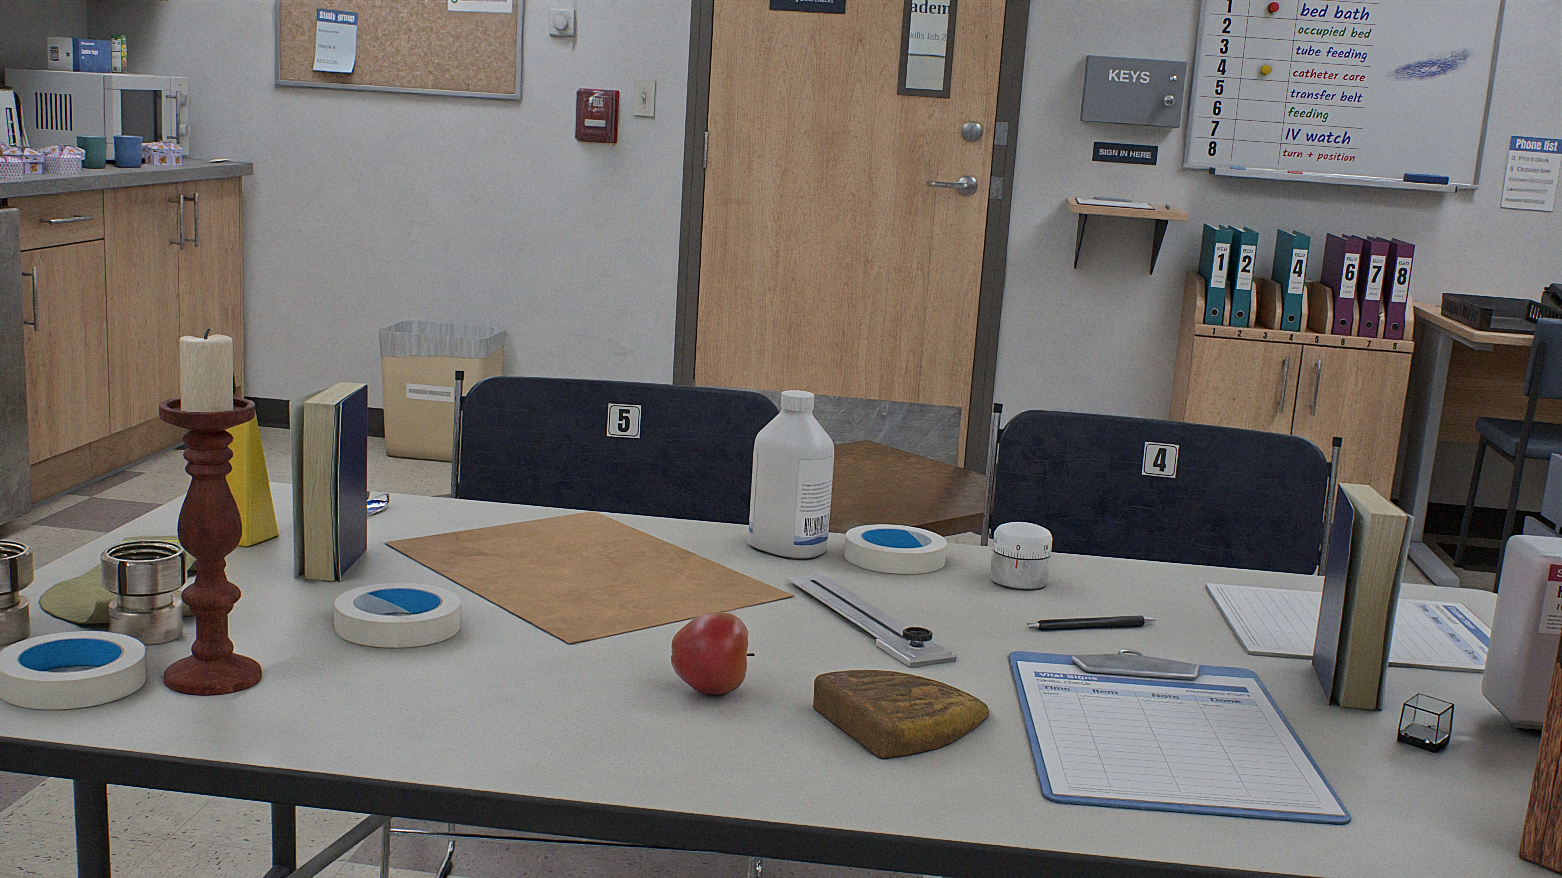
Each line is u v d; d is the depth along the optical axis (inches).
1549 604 50.48
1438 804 46.27
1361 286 181.49
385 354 196.39
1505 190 186.67
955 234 195.65
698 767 45.66
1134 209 178.93
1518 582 51.54
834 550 68.58
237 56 202.47
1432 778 48.15
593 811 42.91
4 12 186.30
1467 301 177.51
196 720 46.49
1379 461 182.48
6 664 47.24
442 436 198.43
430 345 195.18
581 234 201.90
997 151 192.78
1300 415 182.48
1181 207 191.94
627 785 44.17
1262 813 44.67
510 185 201.68
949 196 194.74
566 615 57.80
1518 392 185.22
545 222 202.15
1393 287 179.23
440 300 206.11
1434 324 181.81
